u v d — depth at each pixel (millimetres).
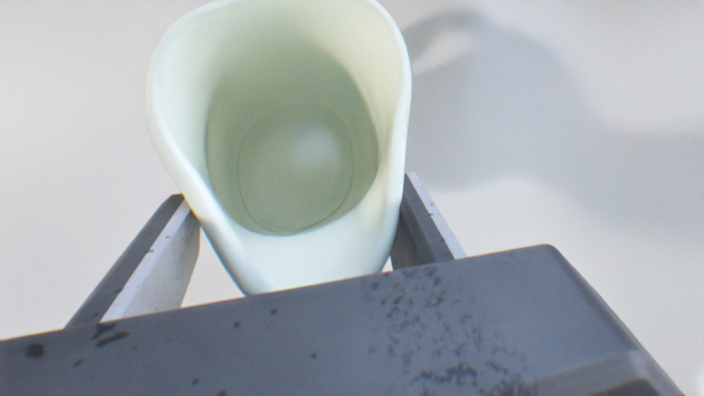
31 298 197
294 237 115
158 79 114
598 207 287
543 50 308
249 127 187
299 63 178
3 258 198
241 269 90
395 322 55
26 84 219
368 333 53
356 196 171
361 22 154
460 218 260
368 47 155
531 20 312
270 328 52
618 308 272
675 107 327
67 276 203
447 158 268
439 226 96
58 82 223
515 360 51
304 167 194
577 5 327
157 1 246
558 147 291
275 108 195
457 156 270
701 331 284
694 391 272
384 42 149
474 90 285
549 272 67
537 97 297
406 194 112
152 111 108
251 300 56
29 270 200
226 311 54
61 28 229
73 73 225
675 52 342
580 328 56
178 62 122
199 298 215
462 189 265
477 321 56
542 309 59
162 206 99
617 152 303
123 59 233
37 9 229
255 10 139
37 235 204
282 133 200
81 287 203
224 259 91
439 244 89
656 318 278
